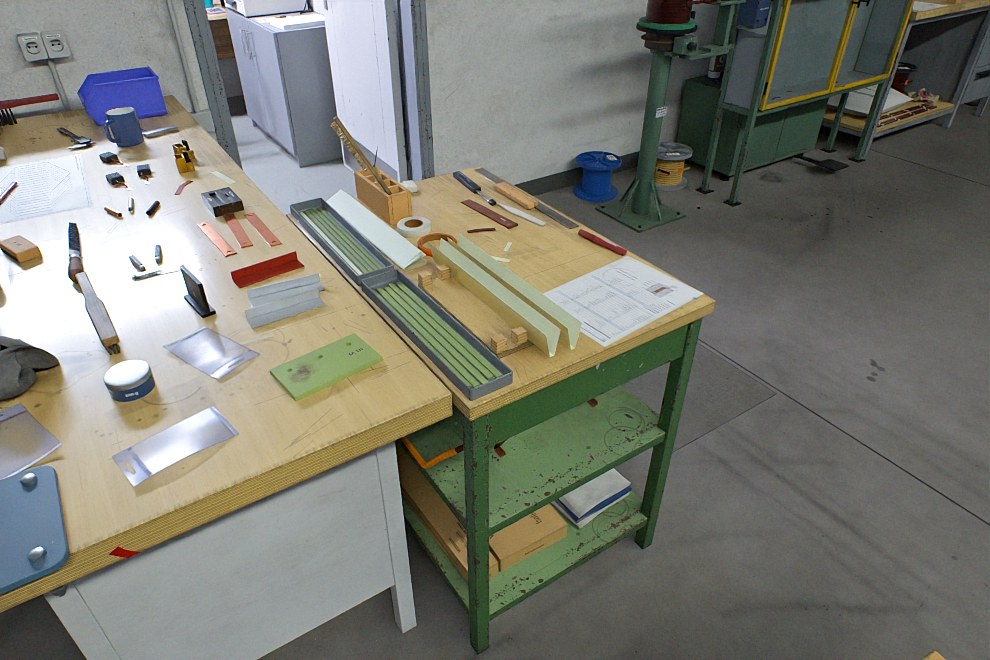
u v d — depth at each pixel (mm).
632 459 2073
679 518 1885
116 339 1104
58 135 2046
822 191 3756
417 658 1556
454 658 1556
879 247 3206
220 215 1567
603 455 1487
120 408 1013
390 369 1088
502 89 3266
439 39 2955
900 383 2369
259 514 1161
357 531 1330
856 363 2464
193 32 2411
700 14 3748
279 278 1330
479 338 1223
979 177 3911
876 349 2535
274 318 1207
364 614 1648
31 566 771
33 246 1398
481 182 1853
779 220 3454
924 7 3771
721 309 2768
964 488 1970
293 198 3714
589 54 3455
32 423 986
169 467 913
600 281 1409
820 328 2651
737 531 1847
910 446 2113
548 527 1643
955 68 4518
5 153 1871
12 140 2011
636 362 1328
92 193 1681
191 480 893
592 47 3444
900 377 2396
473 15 2989
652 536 1788
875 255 3141
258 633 1315
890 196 3695
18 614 1653
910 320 2694
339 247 1533
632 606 1662
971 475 2012
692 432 2170
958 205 3594
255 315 1209
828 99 4417
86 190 1696
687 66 3893
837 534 1838
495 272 1366
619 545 1812
